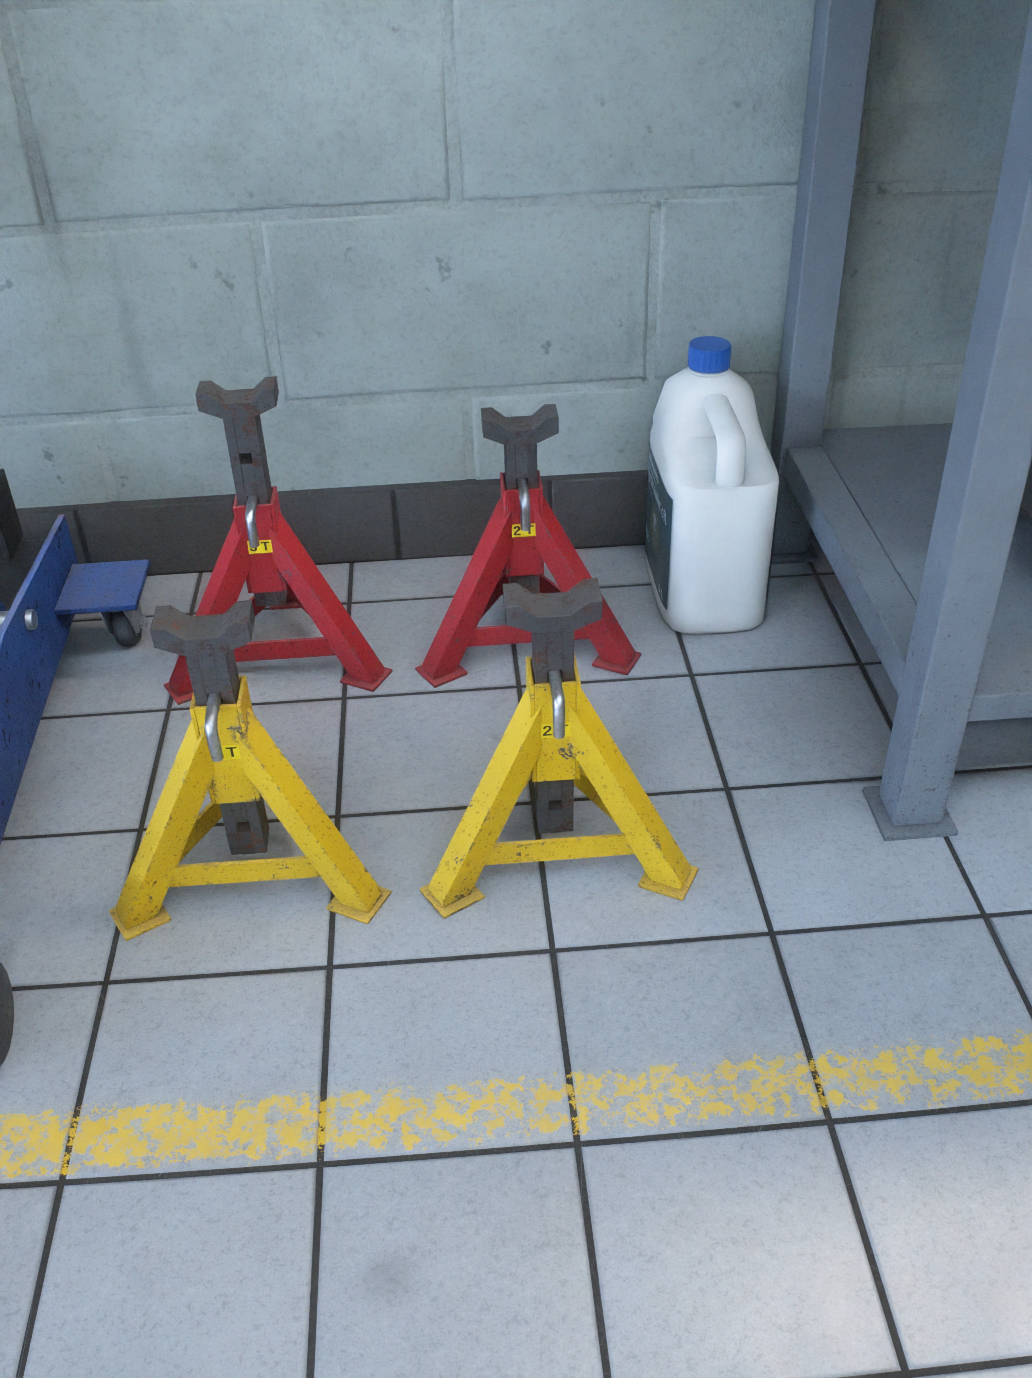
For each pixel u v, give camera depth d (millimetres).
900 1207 902
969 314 1494
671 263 1430
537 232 1397
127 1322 848
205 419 1503
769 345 1500
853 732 1335
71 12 1224
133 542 1589
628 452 1574
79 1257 886
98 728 1373
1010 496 990
